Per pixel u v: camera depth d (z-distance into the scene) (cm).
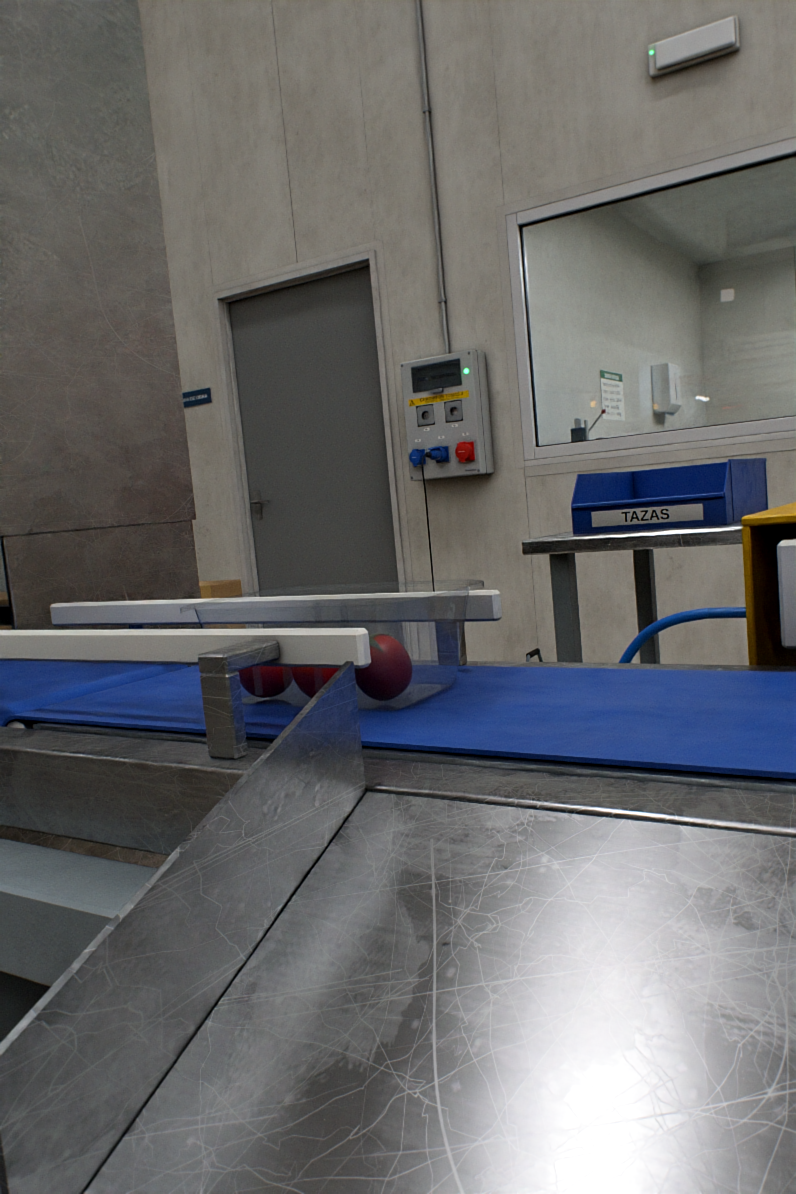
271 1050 23.6
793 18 319.1
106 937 22.4
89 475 79.9
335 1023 23.7
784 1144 18.0
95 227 81.1
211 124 458.8
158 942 23.8
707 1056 20.0
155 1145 22.2
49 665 65.9
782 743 31.1
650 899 24.2
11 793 43.4
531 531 396.5
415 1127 20.6
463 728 37.0
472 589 415.5
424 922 25.9
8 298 73.6
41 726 46.7
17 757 42.8
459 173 392.3
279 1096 22.3
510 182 380.9
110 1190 21.5
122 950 22.8
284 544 477.0
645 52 346.2
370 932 26.1
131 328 84.2
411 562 430.7
